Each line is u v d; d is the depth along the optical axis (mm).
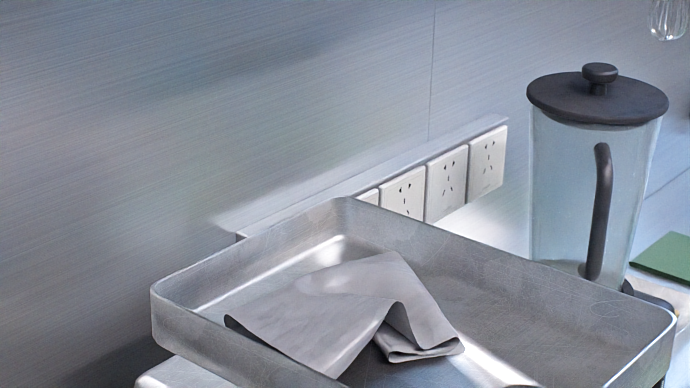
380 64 1314
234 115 1143
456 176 1441
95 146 1011
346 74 1269
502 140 1509
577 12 1662
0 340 987
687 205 2051
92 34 973
